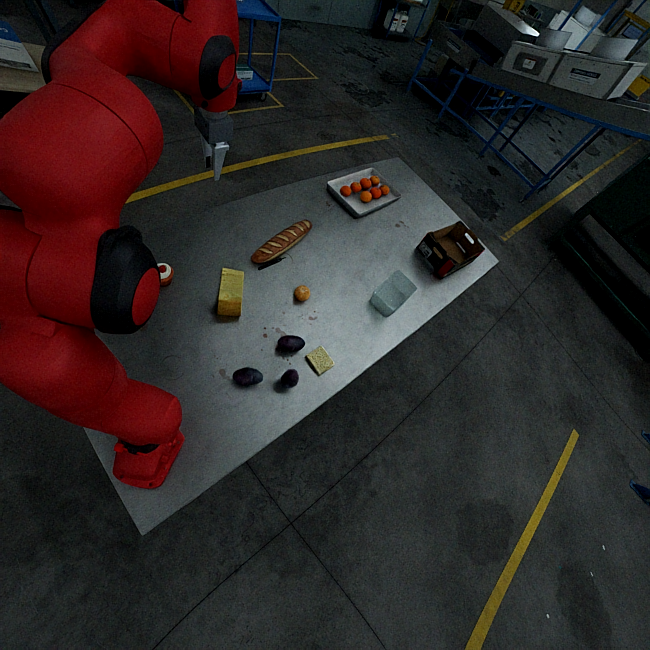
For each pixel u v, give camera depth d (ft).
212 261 3.694
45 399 1.016
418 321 4.282
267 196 4.449
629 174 9.227
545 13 30.024
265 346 3.442
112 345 2.906
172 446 2.600
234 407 3.055
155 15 1.249
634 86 27.095
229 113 9.713
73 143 0.803
